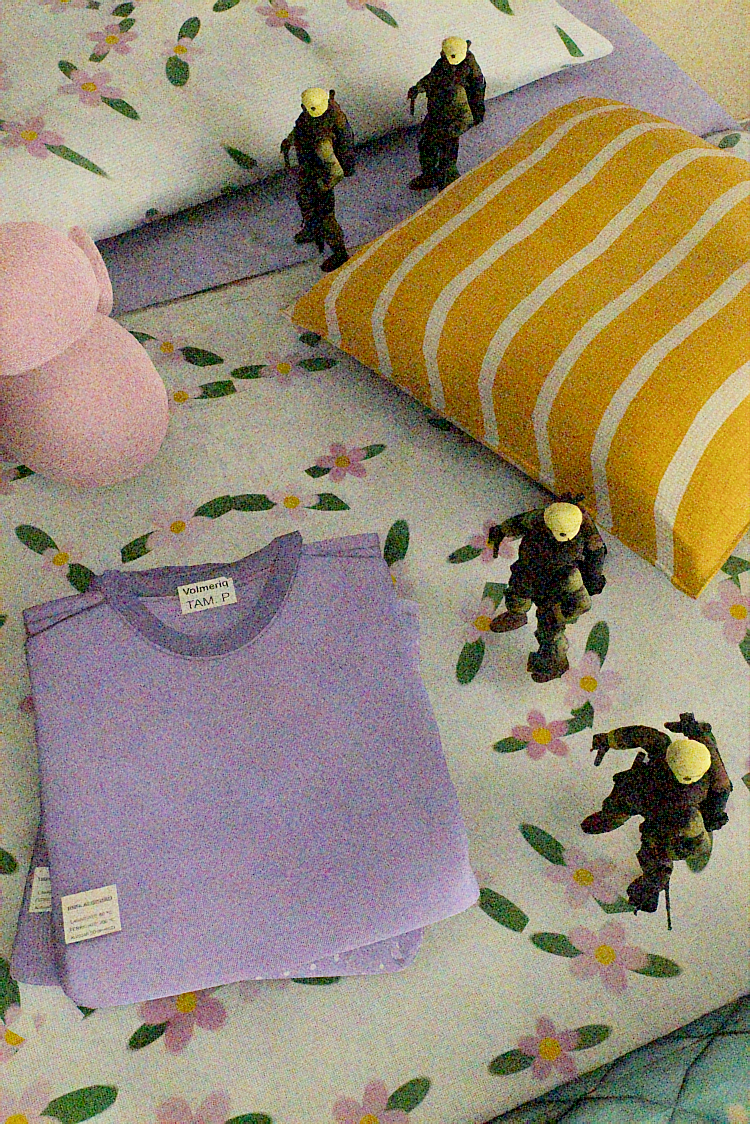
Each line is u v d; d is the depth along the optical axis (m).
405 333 0.757
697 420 0.682
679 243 0.769
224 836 0.604
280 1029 0.576
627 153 0.817
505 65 0.972
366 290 0.779
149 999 0.554
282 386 0.842
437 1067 0.564
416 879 0.579
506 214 0.793
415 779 0.614
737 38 1.714
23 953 0.582
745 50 1.741
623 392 0.694
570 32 0.988
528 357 0.722
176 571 0.717
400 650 0.664
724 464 0.677
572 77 1.070
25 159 0.853
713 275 0.747
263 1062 0.566
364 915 0.572
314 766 0.626
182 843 0.600
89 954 0.560
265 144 0.908
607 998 0.584
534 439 0.717
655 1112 0.527
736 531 0.689
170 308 0.896
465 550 0.752
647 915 0.609
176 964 0.559
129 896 0.579
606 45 1.007
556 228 0.784
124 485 0.792
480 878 0.623
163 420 0.755
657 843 0.542
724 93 1.798
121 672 0.663
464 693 0.690
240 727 0.642
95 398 0.703
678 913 0.609
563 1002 0.583
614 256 0.767
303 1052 0.569
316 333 0.805
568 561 0.587
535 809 0.646
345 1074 0.562
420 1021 0.578
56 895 0.580
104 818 0.606
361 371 0.849
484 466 0.793
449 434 0.811
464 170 0.992
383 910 0.572
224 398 0.837
